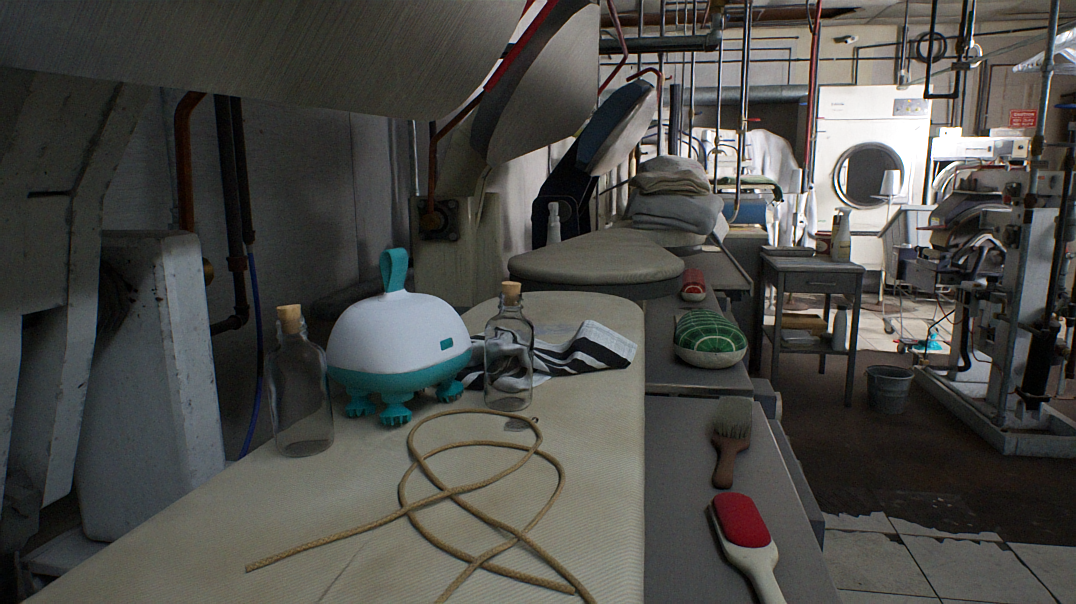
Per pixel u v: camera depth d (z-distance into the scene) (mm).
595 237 1821
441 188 1677
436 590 282
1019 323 2578
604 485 381
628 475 396
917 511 2200
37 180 476
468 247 1584
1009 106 6774
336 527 332
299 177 1642
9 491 557
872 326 4826
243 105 1411
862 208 5899
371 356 443
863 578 1830
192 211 727
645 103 2392
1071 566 1861
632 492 375
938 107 6905
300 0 492
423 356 449
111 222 1076
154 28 390
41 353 550
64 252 520
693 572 608
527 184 4430
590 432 459
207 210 1309
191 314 639
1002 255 3167
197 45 430
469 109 1443
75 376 567
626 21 7050
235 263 1213
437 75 816
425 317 460
